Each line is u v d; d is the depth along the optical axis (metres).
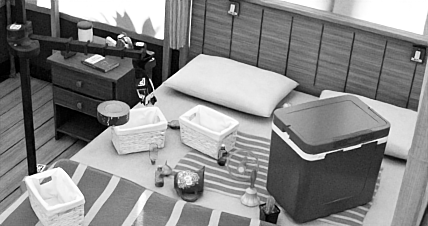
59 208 2.618
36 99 4.661
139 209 2.854
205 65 3.715
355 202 2.924
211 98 3.578
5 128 4.334
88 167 3.022
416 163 1.418
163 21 4.179
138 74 3.290
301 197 2.768
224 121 3.255
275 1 3.664
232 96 3.522
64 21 4.535
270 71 3.742
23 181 3.621
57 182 2.809
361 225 2.858
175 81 3.641
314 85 3.787
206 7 3.879
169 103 3.613
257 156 3.245
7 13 4.658
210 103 3.639
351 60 3.626
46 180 2.975
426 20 3.454
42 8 4.572
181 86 3.630
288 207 2.860
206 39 3.972
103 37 4.435
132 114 3.254
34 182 2.773
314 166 2.690
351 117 2.833
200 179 2.922
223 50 3.953
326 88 3.764
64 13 4.499
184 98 3.667
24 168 3.989
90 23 4.039
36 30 4.677
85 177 2.995
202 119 3.317
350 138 2.700
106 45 3.181
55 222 2.653
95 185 2.966
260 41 3.821
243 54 3.905
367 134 2.734
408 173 1.441
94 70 3.871
